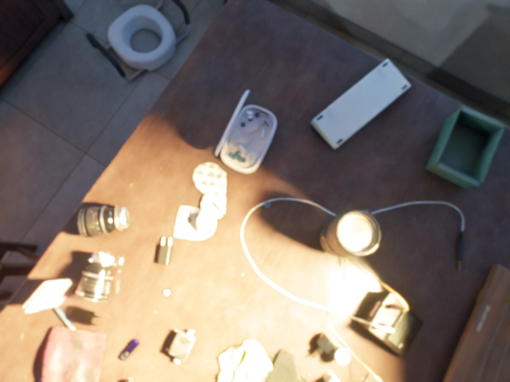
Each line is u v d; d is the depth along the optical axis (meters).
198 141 1.028
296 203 0.983
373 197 0.985
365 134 1.028
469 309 0.916
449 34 1.731
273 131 0.999
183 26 2.136
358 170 1.003
